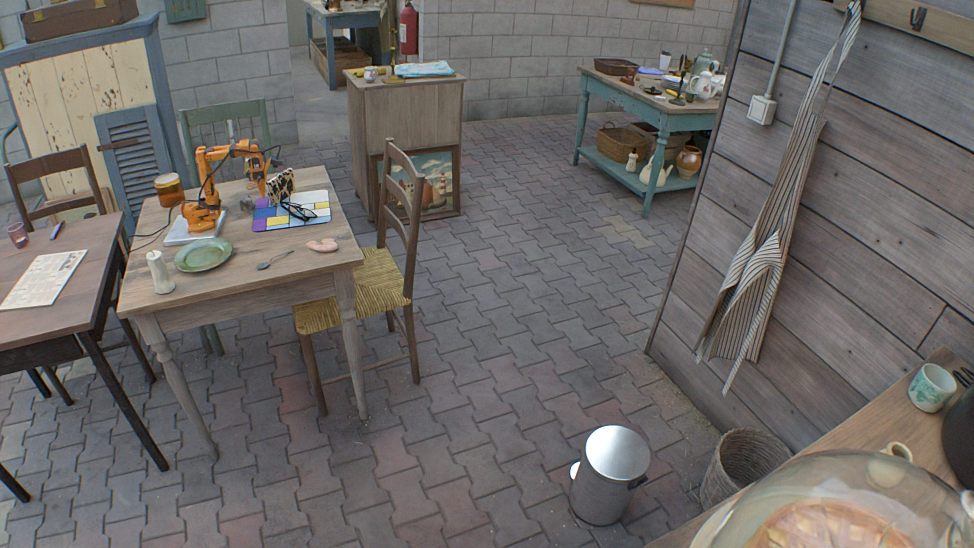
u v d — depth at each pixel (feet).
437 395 6.582
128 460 5.271
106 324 7.086
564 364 7.173
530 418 6.371
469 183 11.589
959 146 3.098
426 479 5.568
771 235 4.761
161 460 5.116
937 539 1.973
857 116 3.738
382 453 5.806
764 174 4.853
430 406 6.427
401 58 16.470
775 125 4.571
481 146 13.473
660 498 5.497
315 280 4.675
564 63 15.162
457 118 9.311
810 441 4.902
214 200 4.676
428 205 9.992
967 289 3.149
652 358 7.364
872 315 4.018
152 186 7.497
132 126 6.904
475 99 14.704
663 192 12.015
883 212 3.735
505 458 5.873
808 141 4.097
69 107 6.306
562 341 7.557
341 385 6.591
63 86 6.090
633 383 6.956
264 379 6.549
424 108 8.914
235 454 5.567
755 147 4.871
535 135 14.453
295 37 23.935
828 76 3.885
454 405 6.467
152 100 6.907
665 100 9.549
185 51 10.488
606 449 4.870
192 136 11.761
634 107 10.142
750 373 5.592
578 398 6.680
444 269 8.829
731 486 4.712
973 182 2.943
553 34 14.404
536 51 14.534
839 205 4.132
